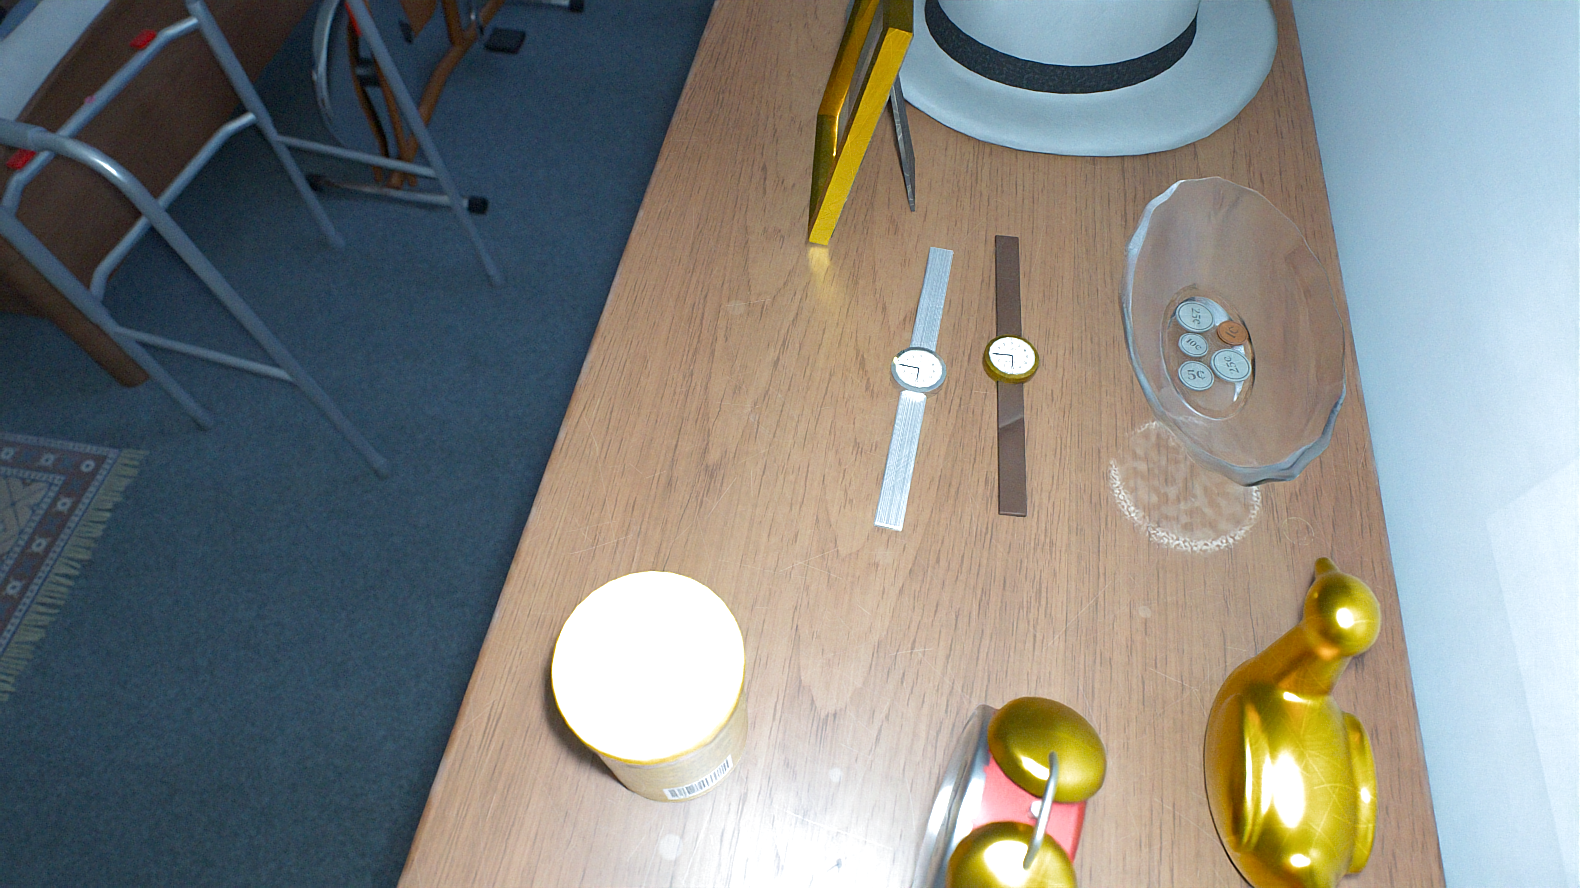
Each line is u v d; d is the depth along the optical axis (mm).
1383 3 636
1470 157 510
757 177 637
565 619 471
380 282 2157
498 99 2494
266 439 1933
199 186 2314
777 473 517
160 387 1998
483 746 438
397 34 2146
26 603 1731
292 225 2248
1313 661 384
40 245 1479
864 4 572
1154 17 627
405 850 1527
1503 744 416
